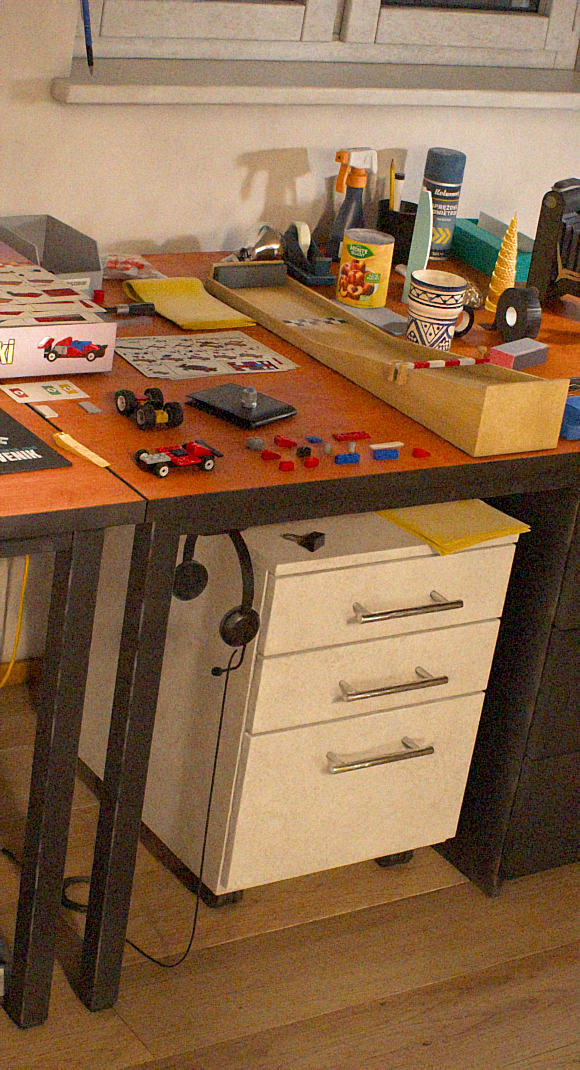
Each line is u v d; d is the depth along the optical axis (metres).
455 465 2.632
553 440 2.729
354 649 2.836
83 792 3.227
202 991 2.806
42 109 3.102
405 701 2.932
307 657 2.793
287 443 2.602
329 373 2.879
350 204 3.358
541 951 3.013
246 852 2.882
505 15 3.641
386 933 2.999
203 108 3.257
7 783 3.217
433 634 2.908
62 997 2.746
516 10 3.694
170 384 2.745
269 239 3.226
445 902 3.096
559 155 3.704
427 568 2.849
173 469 2.482
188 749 2.931
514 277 3.254
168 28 3.281
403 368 2.746
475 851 3.141
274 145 3.360
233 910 2.995
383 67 3.537
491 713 3.075
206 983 2.824
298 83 3.303
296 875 2.987
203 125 3.271
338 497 2.545
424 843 3.080
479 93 3.482
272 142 3.356
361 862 3.163
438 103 3.443
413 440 2.690
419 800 3.035
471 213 3.647
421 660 2.916
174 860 3.092
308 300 3.144
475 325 3.183
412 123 3.495
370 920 3.023
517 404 2.666
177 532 2.470
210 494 2.434
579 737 3.049
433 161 3.427
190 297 3.069
